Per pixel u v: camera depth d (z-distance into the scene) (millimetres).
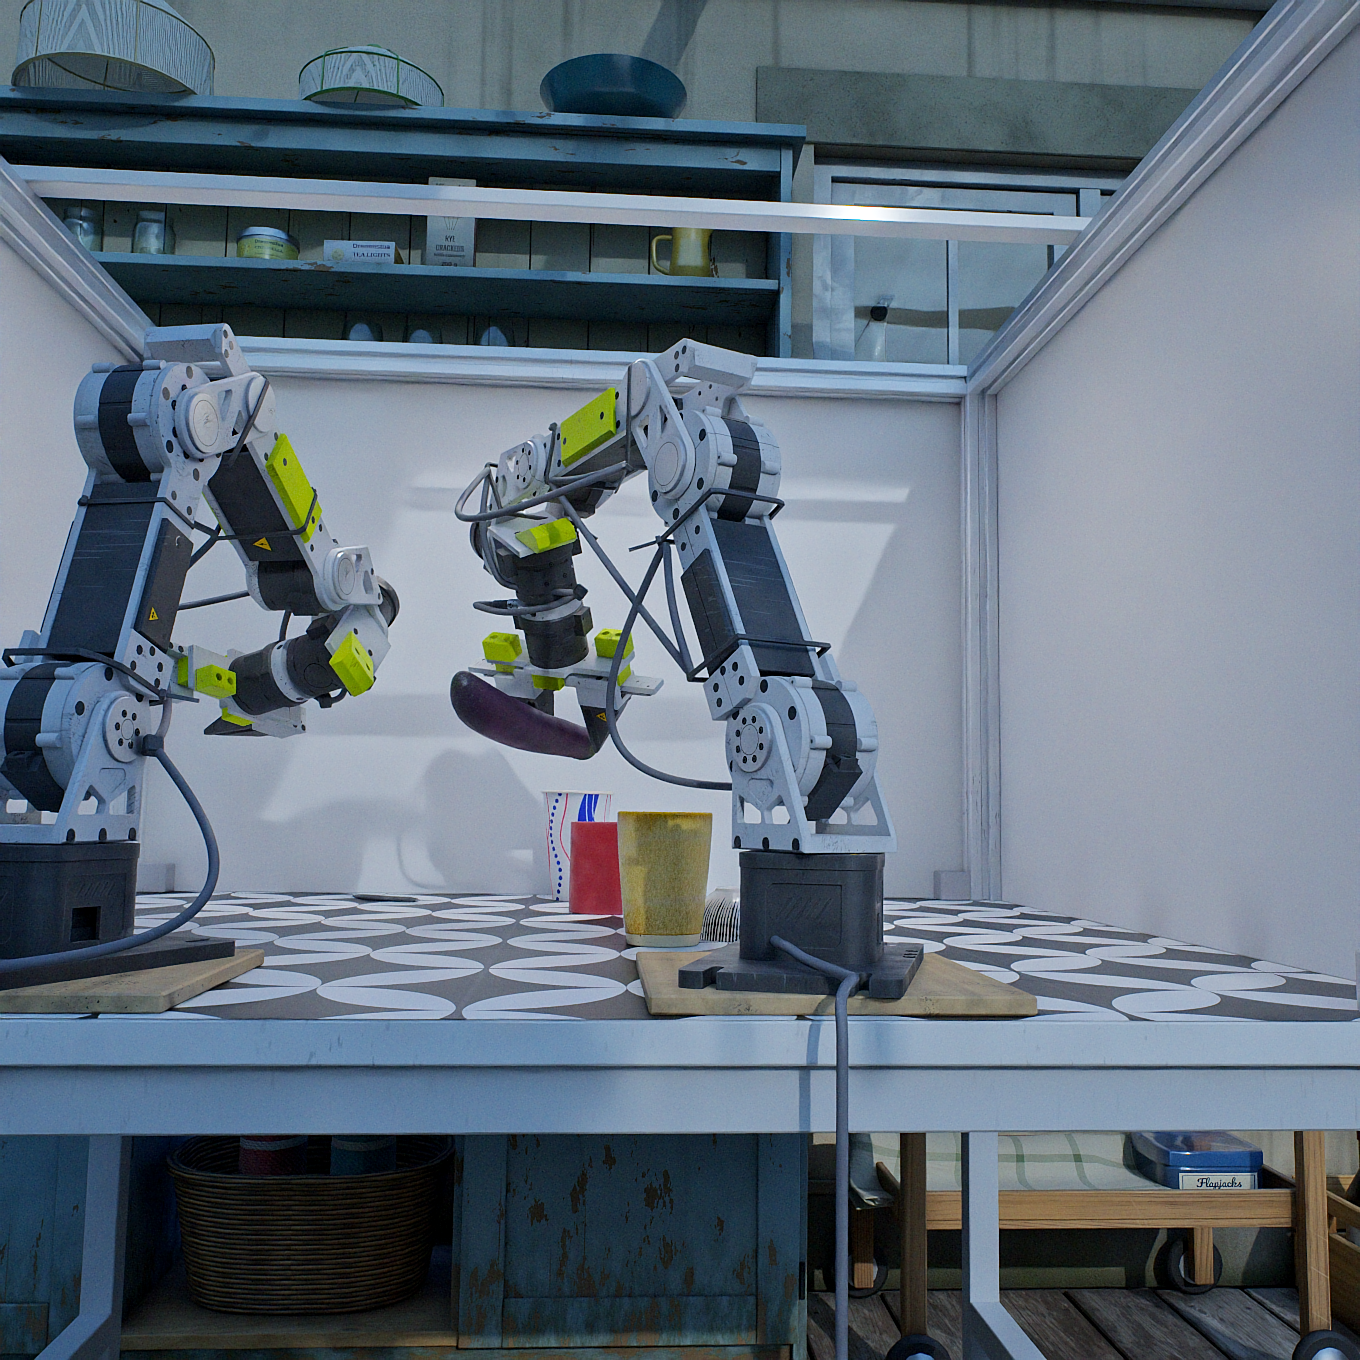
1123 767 1305
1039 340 1546
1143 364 1277
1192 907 1148
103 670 804
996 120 2482
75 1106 680
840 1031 660
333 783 1672
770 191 2377
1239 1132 2327
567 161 2212
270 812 1662
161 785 1655
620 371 1714
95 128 2161
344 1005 730
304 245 2354
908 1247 1830
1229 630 1092
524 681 1236
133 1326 1801
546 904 1510
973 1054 708
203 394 898
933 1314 2146
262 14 2409
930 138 2469
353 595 1137
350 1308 1852
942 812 1728
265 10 2411
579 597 1166
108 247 2329
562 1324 1792
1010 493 1682
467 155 2200
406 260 2364
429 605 1704
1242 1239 2301
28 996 685
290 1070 690
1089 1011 747
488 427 1733
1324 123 964
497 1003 746
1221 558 1109
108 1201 1557
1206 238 1149
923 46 2493
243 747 1668
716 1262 1820
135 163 2342
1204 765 1132
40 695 782
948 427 1782
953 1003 722
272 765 1668
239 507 1041
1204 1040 718
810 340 2419
